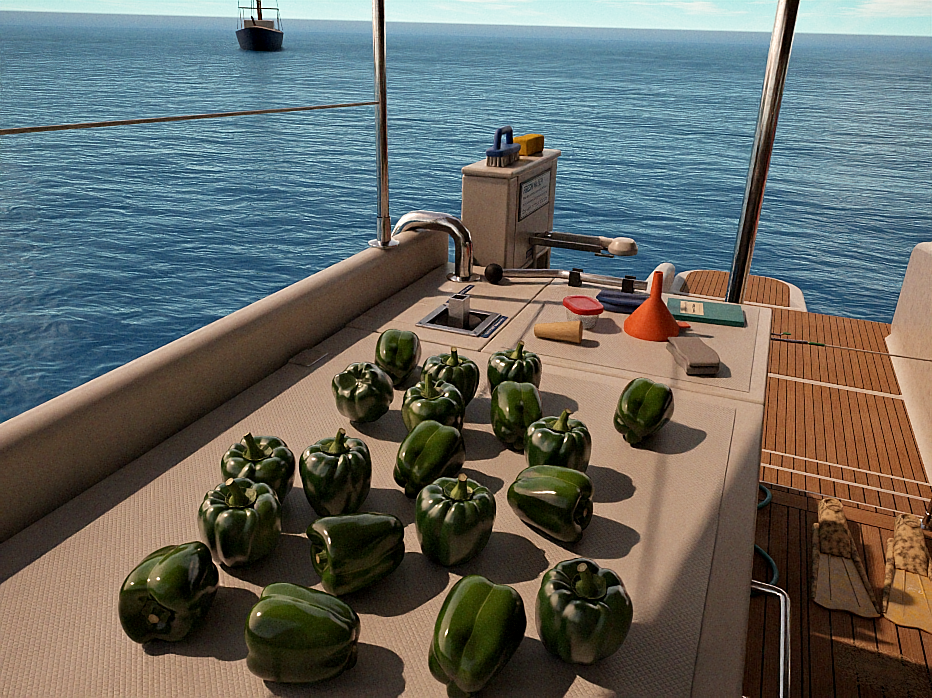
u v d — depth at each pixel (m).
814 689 1.789
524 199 1.813
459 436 0.886
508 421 0.953
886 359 5.575
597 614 0.604
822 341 5.886
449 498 0.750
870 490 3.039
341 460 0.803
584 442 0.868
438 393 0.968
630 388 1.005
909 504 2.952
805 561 2.231
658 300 1.354
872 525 2.406
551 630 0.620
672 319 1.361
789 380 5.188
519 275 1.639
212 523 0.714
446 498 0.746
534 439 0.871
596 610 0.606
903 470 4.118
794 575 2.171
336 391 0.994
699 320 1.437
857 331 6.109
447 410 0.941
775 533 2.355
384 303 1.506
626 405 0.981
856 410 4.784
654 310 1.350
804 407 4.807
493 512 0.749
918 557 2.198
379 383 0.987
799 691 1.782
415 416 0.942
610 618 0.604
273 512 0.734
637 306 1.463
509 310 1.484
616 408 1.014
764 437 4.429
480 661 0.581
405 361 1.123
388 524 0.719
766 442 4.374
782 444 4.356
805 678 1.819
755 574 2.171
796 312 6.510
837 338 5.953
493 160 1.737
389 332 1.161
